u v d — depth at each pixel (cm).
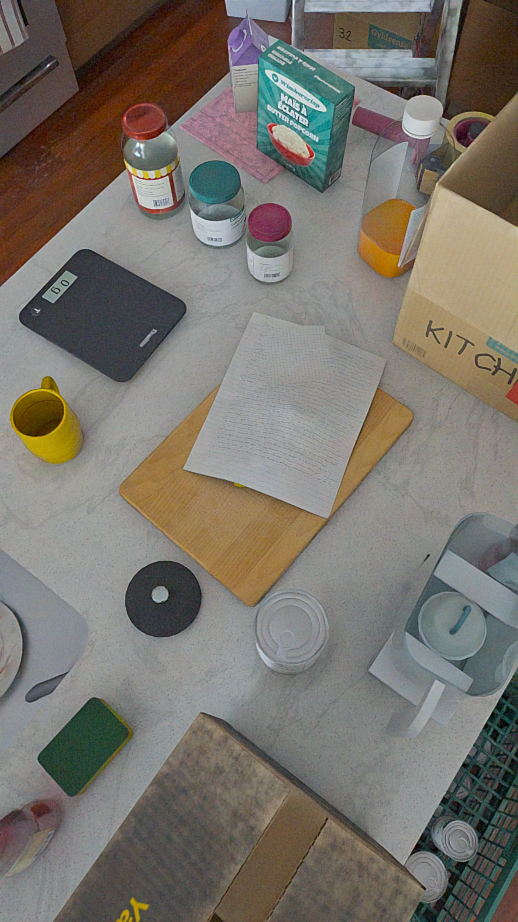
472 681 67.8
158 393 98.8
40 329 101.6
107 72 258.4
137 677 83.2
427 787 77.5
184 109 249.5
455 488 91.7
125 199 113.5
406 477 92.5
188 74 256.7
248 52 110.7
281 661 72.7
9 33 201.7
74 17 231.1
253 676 82.9
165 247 109.3
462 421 95.6
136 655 84.2
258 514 88.7
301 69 98.7
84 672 83.6
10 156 242.6
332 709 81.1
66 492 93.0
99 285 104.5
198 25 267.6
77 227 111.4
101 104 251.7
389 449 93.7
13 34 202.9
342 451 91.2
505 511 90.2
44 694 104.0
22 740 80.7
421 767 78.4
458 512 90.4
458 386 97.8
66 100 244.8
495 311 79.3
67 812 77.6
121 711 81.7
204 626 85.4
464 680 67.9
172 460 92.1
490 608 70.6
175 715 81.3
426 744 79.3
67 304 103.2
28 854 70.4
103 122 248.0
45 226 229.4
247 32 109.7
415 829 75.9
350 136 117.8
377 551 88.6
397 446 94.4
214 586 87.4
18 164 241.0
